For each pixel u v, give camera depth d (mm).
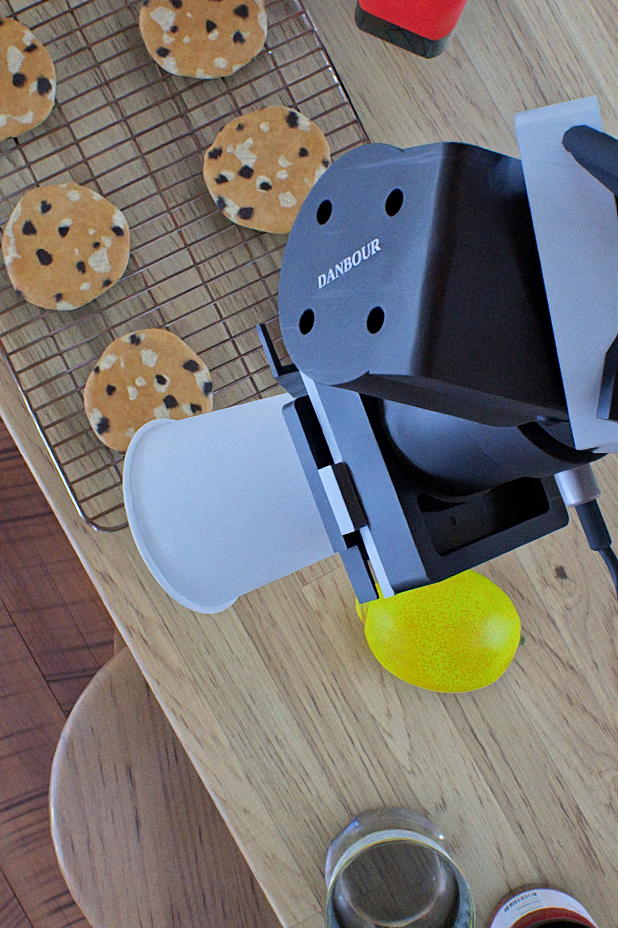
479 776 838
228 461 551
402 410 419
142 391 816
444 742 838
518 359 320
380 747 838
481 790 838
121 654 1133
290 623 840
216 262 846
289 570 572
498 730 839
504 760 838
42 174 847
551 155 306
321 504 444
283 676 839
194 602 583
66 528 842
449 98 848
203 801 1127
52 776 1131
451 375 309
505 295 316
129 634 840
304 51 849
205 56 821
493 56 849
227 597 586
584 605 840
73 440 843
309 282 345
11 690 1756
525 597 841
